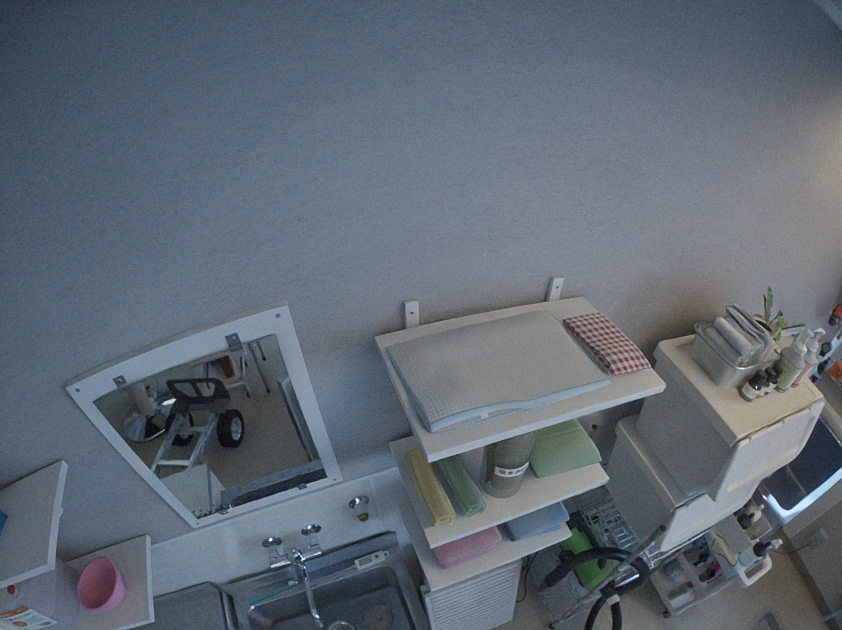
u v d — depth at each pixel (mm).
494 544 1028
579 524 1526
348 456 923
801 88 402
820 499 1853
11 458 496
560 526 1106
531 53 356
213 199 393
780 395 832
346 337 660
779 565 2125
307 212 463
